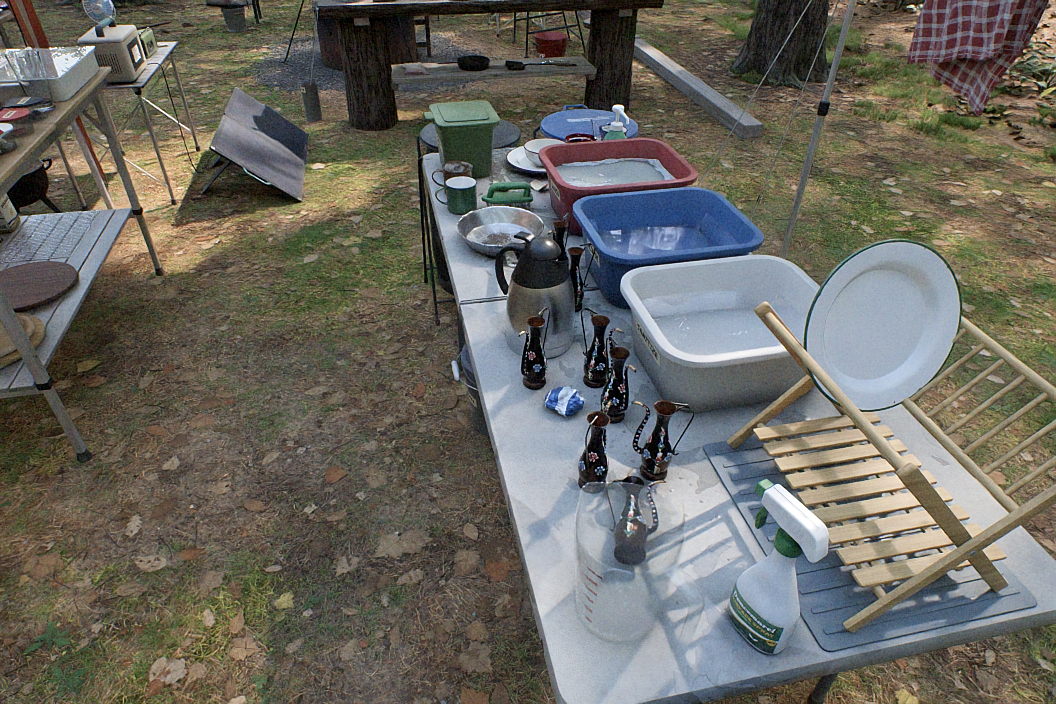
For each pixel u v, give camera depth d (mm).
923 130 4623
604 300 1521
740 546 995
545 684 1569
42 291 2272
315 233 3329
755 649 868
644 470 1094
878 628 889
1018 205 3680
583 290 1460
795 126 4661
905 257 900
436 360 2532
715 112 4770
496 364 1332
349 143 4309
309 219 3452
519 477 1097
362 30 4130
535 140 2159
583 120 2531
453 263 1645
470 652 1626
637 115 4811
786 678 860
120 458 2122
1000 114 4889
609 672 842
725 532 1015
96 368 2471
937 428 908
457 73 4436
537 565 965
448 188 1822
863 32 6811
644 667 848
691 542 1000
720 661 855
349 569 1806
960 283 3019
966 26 1692
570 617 901
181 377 2436
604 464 1041
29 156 1926
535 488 1079
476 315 1468
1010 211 3615
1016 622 913
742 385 1194
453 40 6508
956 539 813
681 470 1113
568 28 6397
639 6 4305
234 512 1955
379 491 2025
